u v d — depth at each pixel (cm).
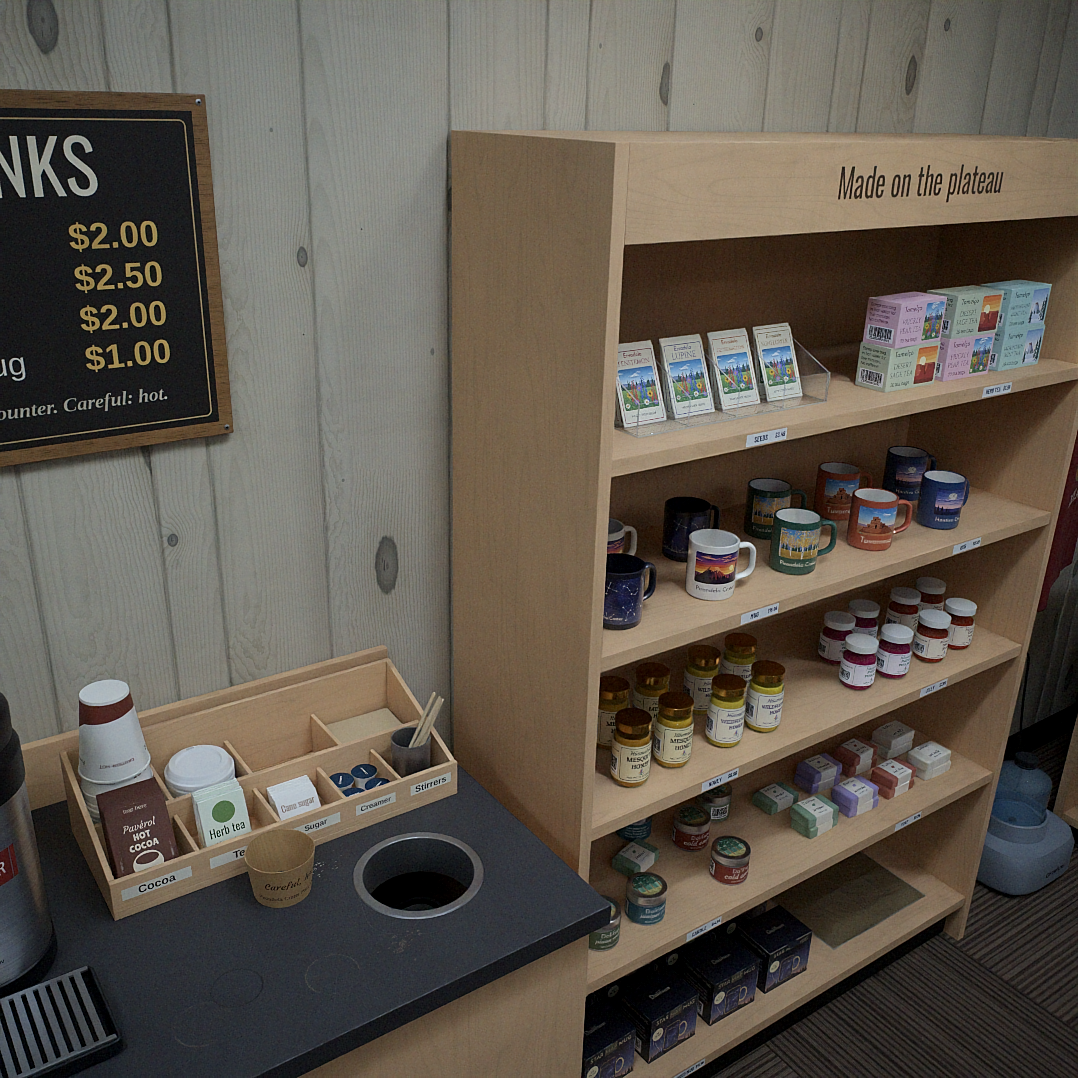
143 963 126.9
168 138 134.8
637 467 148.6
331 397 161.3
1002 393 194.1
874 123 207.8
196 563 157.7
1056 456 215.5
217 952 128.8
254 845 139.1
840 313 217.0
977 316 191.2
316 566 169.5
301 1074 116.5
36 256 130.7
